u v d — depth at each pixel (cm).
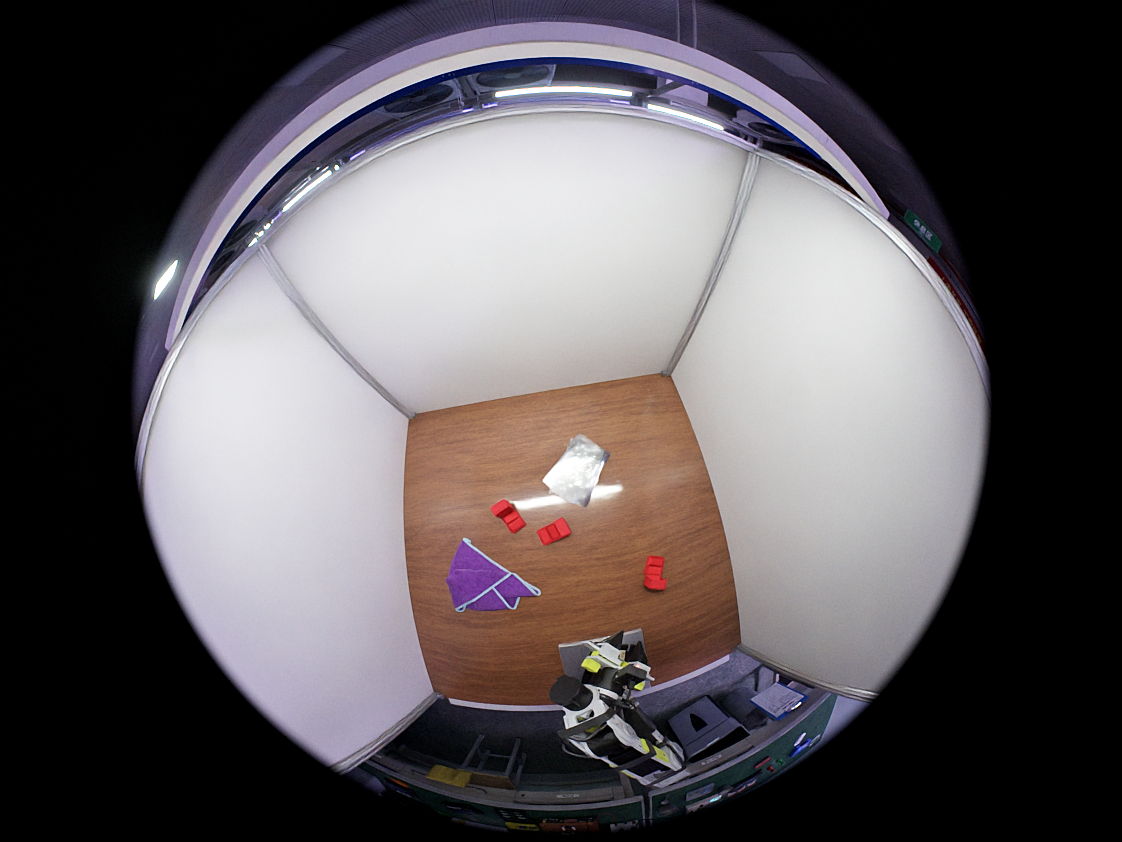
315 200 17.5
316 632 16.6
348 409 51.4
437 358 62.9
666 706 61.9
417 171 22.7
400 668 31.1
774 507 40.1
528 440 79.1
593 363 78.1
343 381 50.3
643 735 15.2
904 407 9.7
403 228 30.8
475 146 22.0
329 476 40.0
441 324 53.1
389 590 46.1
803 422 32.3
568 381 84.9
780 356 36.5
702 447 73.0
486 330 58.2
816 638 14.6
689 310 61.7
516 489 71.5
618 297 55.6
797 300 28.5
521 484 72.2
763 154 17.8
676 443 76.0
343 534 38.7
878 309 12.0
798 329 30.2
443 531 65.0
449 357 63.7
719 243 42.0
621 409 83.0
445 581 57.1
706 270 49.3
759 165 21.3
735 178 26.8
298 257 24.2
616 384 87.9
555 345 67.8
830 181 9.3
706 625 45.9
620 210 35.9
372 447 59.8
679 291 55.3
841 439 22.9
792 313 30.6
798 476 33.5
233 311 13.7
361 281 36.4
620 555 60.6
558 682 23.8
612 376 86.6
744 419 51.1
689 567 56.5
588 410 83.4
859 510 16.9
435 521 66.5
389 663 29.1
